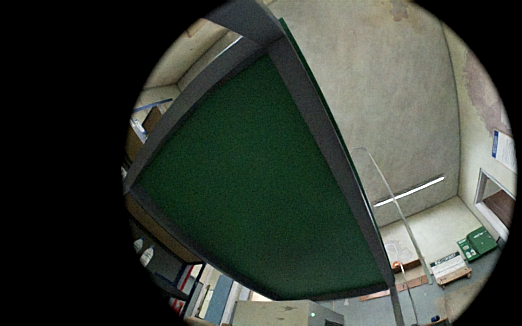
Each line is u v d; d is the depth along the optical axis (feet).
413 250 8.620
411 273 7.601
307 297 3.566
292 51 0.866
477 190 7.049
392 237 10.103
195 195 1.754
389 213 10.499
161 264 3.429
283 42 0.831
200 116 1.228
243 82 1.098
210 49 5.232
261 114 1.249
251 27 0.527
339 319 1.856
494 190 7.934
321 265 2.551
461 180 8.627
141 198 1.673
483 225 6.973
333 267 2.594
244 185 1.646
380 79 6.145
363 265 2.572
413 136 7.517
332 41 5.357
